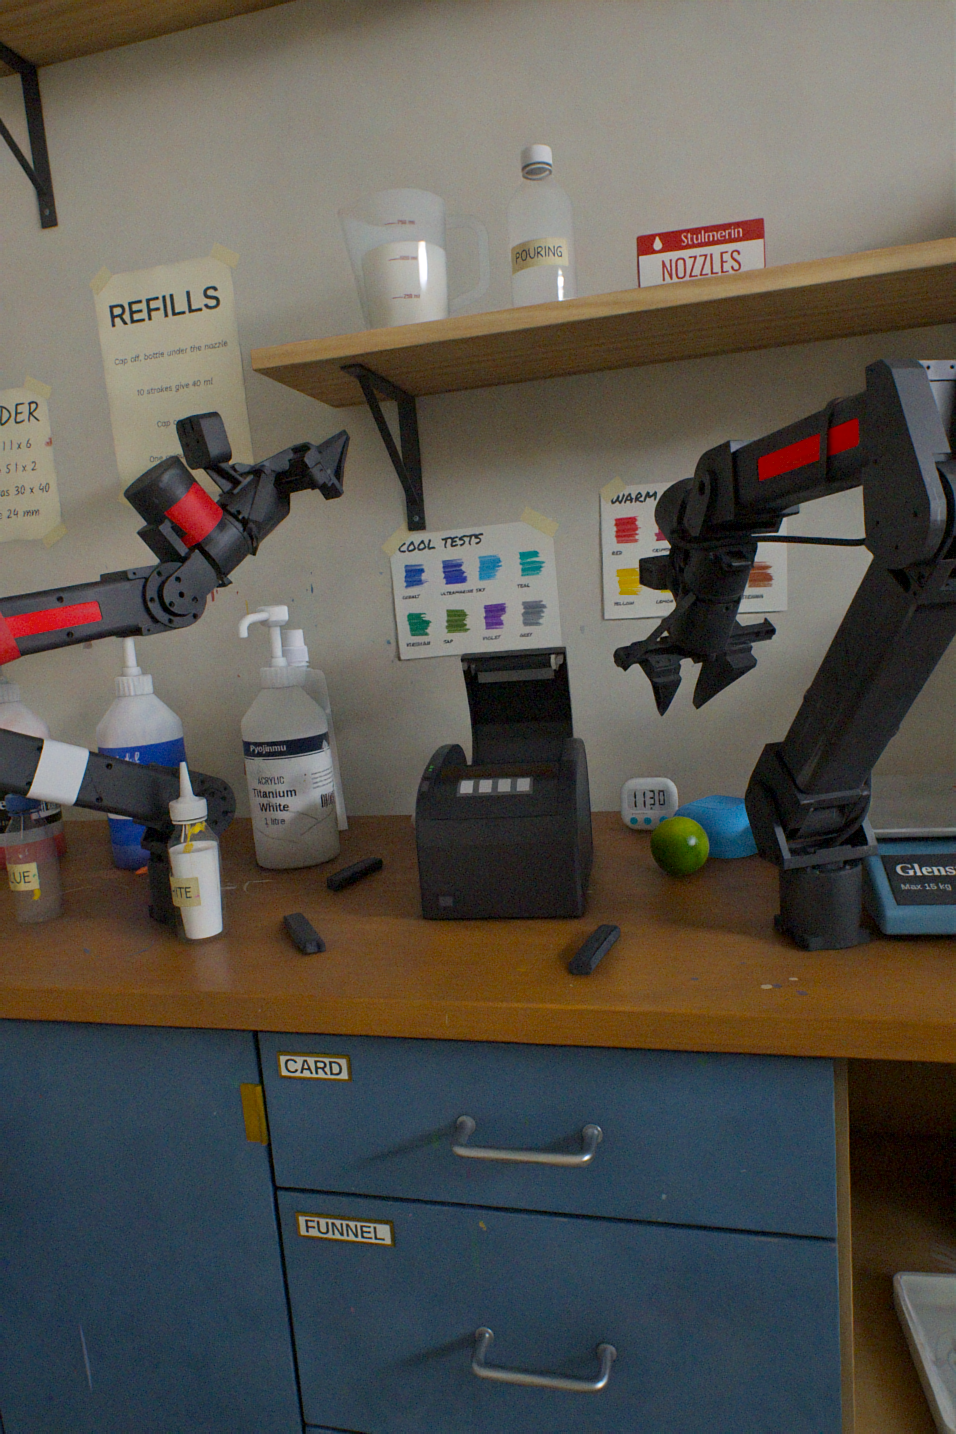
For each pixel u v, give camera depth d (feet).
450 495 3.747
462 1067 2.173
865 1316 2.759
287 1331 2.426
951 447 1.699
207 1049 2.341
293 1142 2.323
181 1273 2.480
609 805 3.795
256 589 4.022
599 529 3.624
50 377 4.099
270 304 3.800
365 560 3.880
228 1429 2.528
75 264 3.982
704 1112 2.044
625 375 3.508
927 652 1.830
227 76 3.691
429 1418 2.359
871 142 3.188
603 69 3.355
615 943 2.338
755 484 2.202
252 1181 2.374
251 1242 2.406
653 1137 2.083
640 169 3.379
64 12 3.538
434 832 2.563
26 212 3.998
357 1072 2.245
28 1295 2.629
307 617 3.986
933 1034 1.828
